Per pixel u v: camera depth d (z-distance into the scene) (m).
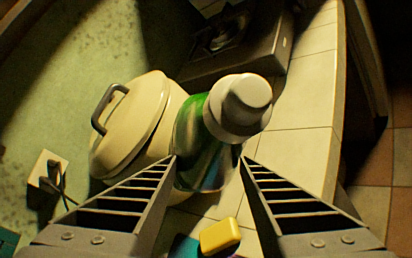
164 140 0.423
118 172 0.420
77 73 0.633
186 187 0.185
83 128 0.640
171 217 0.552
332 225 0.085
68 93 0.614
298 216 0.084
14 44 0.480
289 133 0.453
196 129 0.135
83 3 0.642
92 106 0.661
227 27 0.625
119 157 0.406
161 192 0.116
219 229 0.415
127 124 0.415
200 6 0.880
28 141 0.537
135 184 0.126
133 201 0.100
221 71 0.586
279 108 0.503
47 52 0.574
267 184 0.122
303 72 0.506
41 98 0.564
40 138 0.558
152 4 0.814
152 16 0.812
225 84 0.109
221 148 0.131
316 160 0.385
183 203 0.551
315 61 0.497
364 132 0.992
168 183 0.137
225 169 0.150
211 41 0.626
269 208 0.092
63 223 0.081
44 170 0.529
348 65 0.717
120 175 0.431
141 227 0.079
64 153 0.600
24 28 0.471
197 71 0.658
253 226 0.401
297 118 0.457
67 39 0.612
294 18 0.574
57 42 0.593
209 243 0.410
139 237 0.076
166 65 0.846
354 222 0.076
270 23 0.540
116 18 0.718
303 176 0.387
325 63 0.474
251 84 0.095
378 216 0.855
